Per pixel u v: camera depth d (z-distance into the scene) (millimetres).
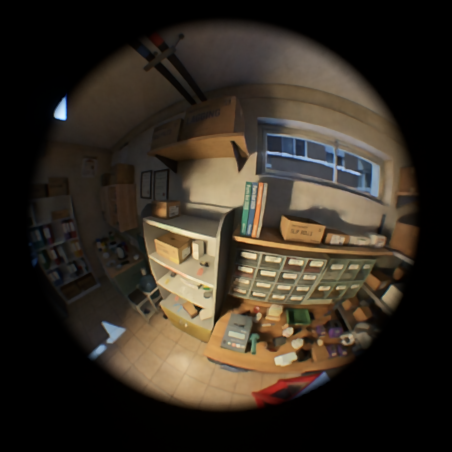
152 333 730
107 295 938
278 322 580
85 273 785
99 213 1306
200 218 763
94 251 1170
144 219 617
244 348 379
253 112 542
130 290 963
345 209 460
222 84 444
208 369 437
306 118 429
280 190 611
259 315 615
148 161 927
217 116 381
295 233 439
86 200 1007
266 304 771
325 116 365
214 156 667
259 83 393
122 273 895
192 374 351
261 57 190
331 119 353
